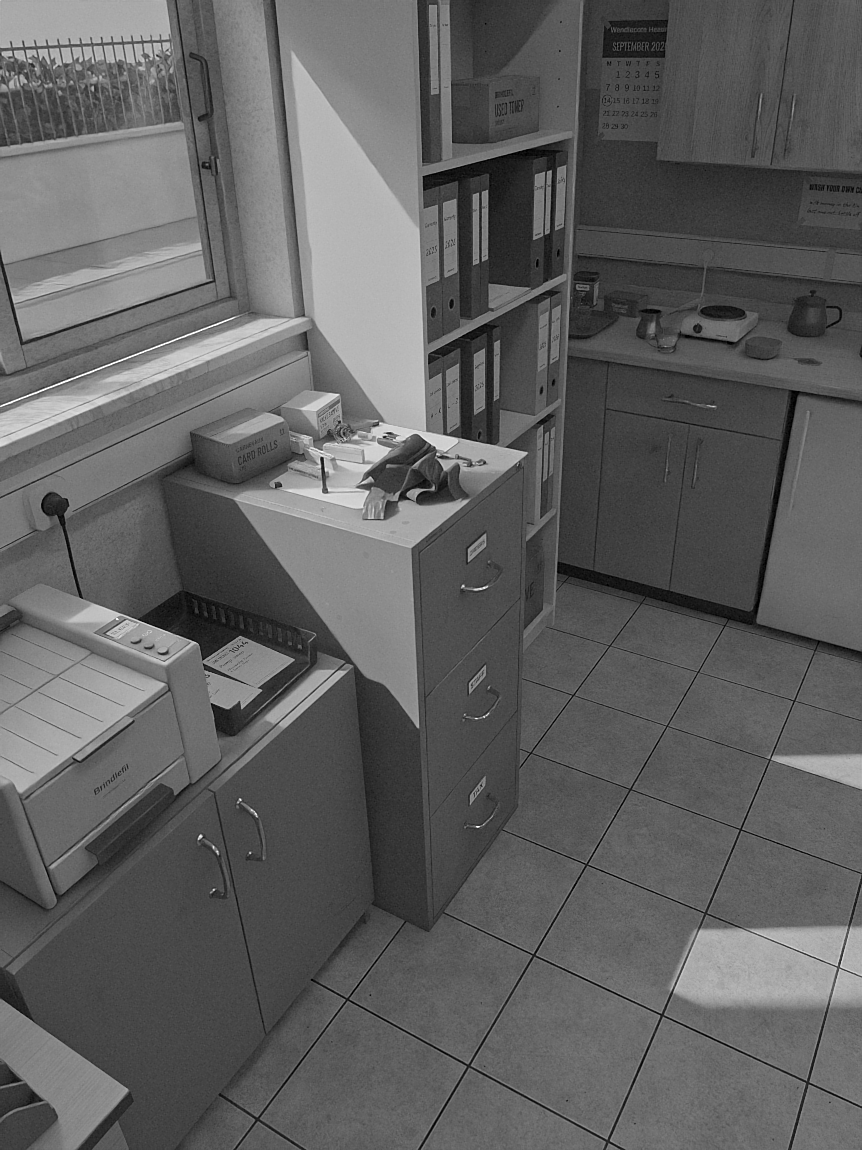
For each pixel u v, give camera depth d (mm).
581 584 3408
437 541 1673
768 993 1966
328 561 1721
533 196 2292
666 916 2145
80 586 1773
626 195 3223
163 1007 1504
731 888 2209
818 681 2882
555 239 2465
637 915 2150
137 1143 1534
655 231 3227
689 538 3048
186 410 1849
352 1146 1717
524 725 2740
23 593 1546
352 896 2005
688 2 2588
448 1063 1853
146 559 1907
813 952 2049
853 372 2666
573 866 2280
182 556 1948
